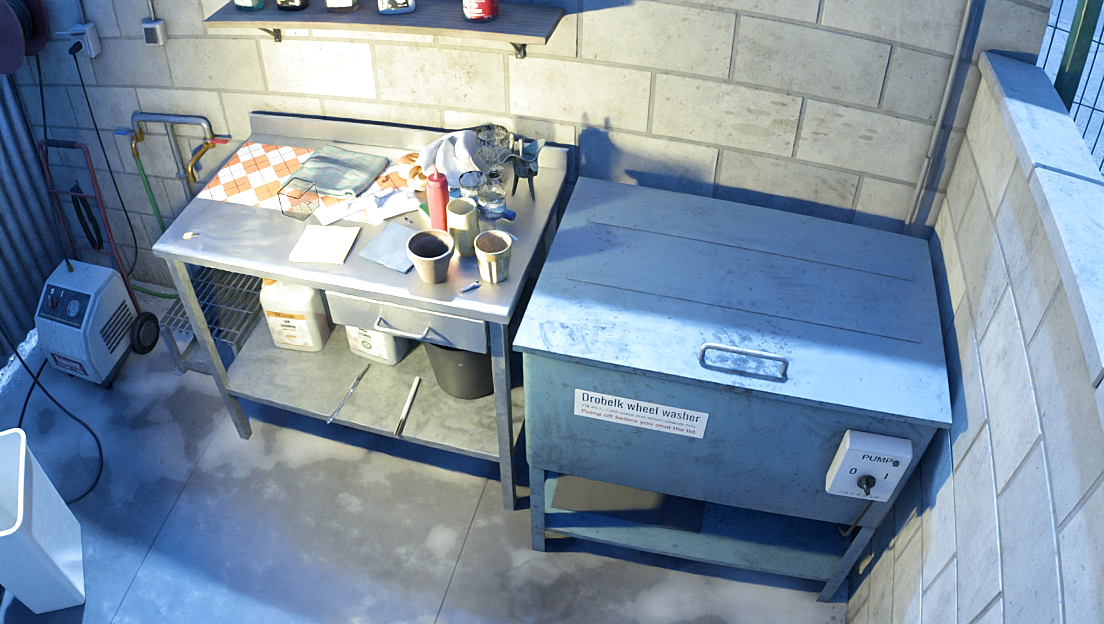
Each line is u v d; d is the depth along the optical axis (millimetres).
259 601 2198
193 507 2428
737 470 1833
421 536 2391
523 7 1942
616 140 2179
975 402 1519
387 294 1890
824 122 1963
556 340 1717
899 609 1697
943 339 1837
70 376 2820
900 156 1960
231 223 2088
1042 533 1058
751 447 1764
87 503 2403
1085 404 1007
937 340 1710
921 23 1692
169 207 2848
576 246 1939
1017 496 1197
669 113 2076
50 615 2072
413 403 2413
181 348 2947
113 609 2123
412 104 2267
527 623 2183
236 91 2383
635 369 1665
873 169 2012
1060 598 935
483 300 1866
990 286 1544
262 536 2366
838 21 1761
